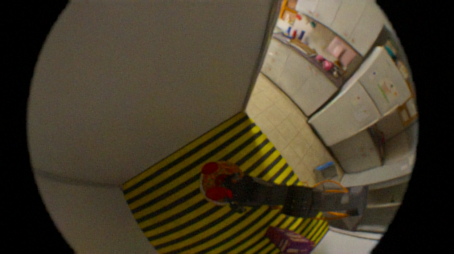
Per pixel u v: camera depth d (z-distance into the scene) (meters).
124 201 0.389
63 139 0.087
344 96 0.862
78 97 0.093
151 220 0.382
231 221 0.419
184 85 0.277
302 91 1.547
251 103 1.804
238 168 0.491
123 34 0.096
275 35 1.361
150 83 0.206
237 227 0.404
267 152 0.583
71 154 0.120
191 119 0.430
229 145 0.595
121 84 0.158
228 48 0.257
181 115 0.370
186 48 0.195
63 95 0.061
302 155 1.436
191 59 0.226
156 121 0.310
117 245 0.143
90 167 0.204
